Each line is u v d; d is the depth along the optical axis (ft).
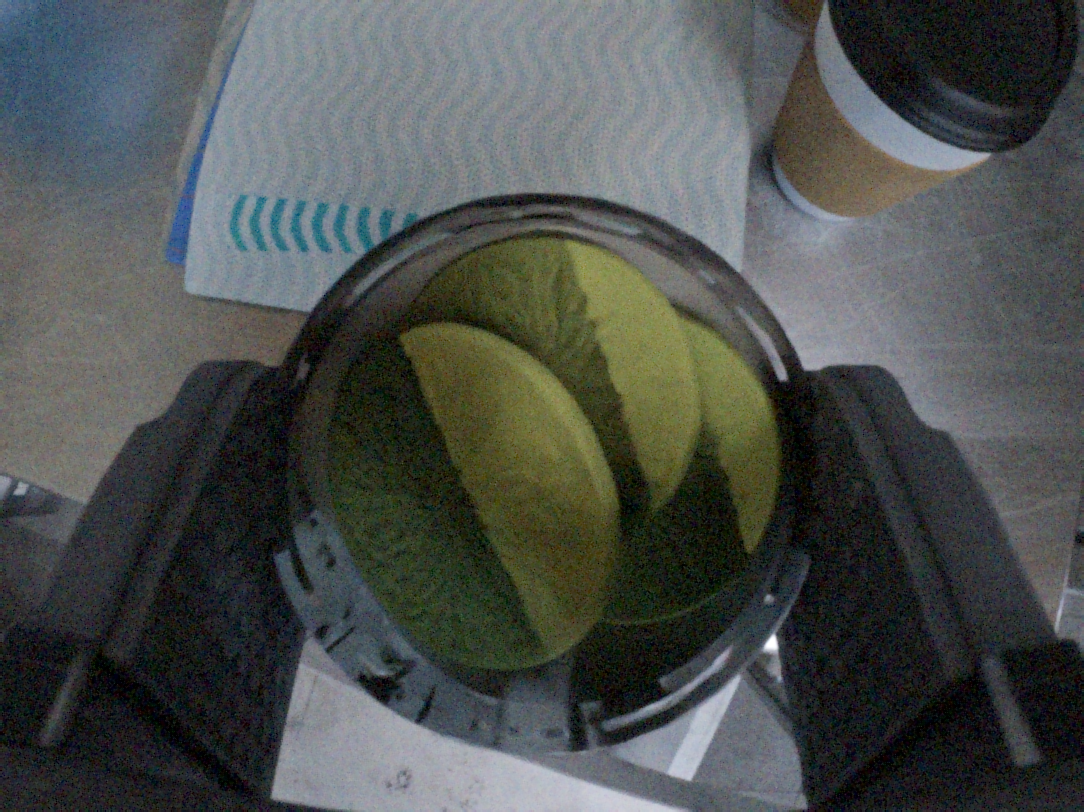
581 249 0.277
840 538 0.230
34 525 3.821
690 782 1.312
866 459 0.214
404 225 0.704
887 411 0.229
